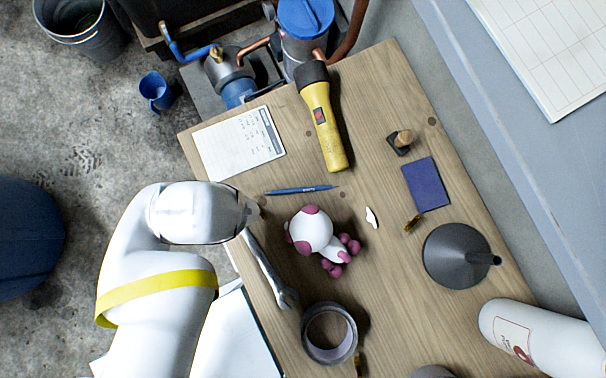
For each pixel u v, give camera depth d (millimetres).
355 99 658
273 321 607
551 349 436
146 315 318
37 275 1361
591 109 221
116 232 382
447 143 651
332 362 553
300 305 611
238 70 1331
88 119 1545
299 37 790
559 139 219
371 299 614
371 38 773
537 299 618
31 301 1447
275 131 644
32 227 1289
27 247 1264
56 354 1424
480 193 639
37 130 1534
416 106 659
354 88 661
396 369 601
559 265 225
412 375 596
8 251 1179
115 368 298
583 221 213
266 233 625
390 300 615
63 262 1468
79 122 1542
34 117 1541
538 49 221
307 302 612
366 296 615
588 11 225
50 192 1503
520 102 221
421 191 627
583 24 224
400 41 665
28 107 1546
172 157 1531
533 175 215
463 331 611
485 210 637
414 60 649
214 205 387
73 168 1517
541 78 219
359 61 668
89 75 1569
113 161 1524
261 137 642
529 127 219
